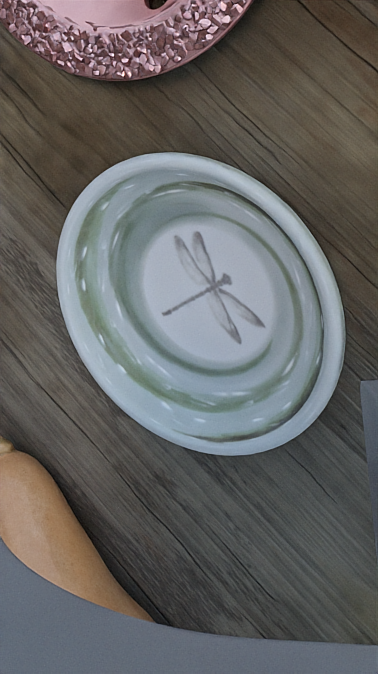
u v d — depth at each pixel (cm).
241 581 32.8
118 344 31.9
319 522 30.3
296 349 28.1
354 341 28.1
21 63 33.4
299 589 31.3
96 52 29.1
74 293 31.7
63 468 36.8
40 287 35.4
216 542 33.0
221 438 29.2
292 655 7.0
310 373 27.4
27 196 34.7
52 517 34.8
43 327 35.8
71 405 35.8
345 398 28.7
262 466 31.1
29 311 36.0
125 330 31.9
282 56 27.4
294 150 27.9
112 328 32.0
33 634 7.7
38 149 33.9
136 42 28.2
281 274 28.0
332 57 26.5
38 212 34.6
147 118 30.7
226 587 33.2
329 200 27.5
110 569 36.5
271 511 31.3
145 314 31.5
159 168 28.3
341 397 28.8
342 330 25.8
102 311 32.0
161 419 30.6
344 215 27.4
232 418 29.6
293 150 27.9
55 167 33.6
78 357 35.0
